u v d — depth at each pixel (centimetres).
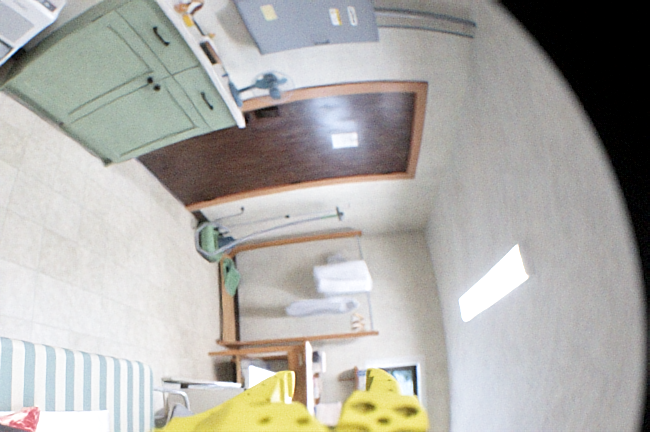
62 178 148.8
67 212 152.9
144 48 91.8
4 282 119.6
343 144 176.1
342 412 6.0
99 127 143.0
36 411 28.4
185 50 93.2
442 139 135.0
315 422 5.9
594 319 35.8
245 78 133.5
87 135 147.5
